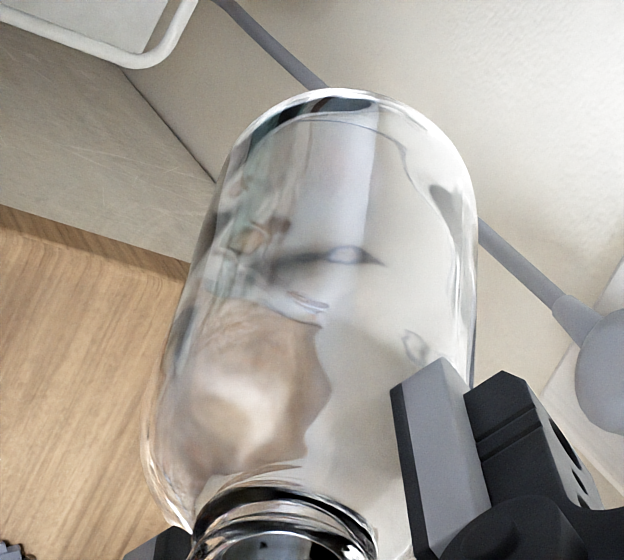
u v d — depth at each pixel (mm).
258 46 712
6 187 541
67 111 688
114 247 528
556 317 421
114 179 623
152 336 535
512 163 529
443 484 126
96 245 520
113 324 525
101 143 666
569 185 501
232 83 723
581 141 501
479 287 526
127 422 550
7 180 549
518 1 551
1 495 541
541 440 130
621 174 481
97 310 519
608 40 503
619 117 488
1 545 546
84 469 552
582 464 144
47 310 510
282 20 699
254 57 712
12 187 544
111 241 532
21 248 493
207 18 767
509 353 503
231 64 730
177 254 571
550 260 499
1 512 545
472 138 553
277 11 706
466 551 109
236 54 728
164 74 791
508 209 524
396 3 621
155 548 153
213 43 753
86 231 528
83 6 503
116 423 548
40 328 512
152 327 533
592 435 420
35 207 537
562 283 491
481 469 132
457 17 581
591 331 399
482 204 537
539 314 496
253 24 621
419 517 124
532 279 434
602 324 394
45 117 659
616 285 428
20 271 497
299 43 679
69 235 515
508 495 125
